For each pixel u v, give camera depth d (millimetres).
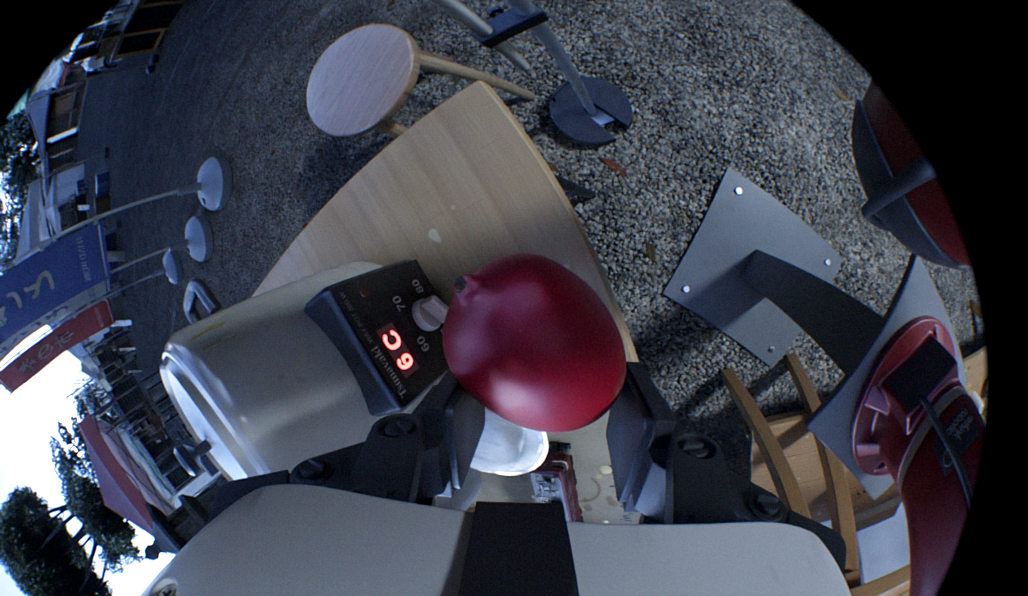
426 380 240
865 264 328
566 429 86
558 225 214
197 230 1553
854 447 152
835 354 220
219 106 1024
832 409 168
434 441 76
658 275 744
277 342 187
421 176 239
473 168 216
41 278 609
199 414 174
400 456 63
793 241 460
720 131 424
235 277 1759
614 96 481
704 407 856
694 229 627
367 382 217
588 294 68
